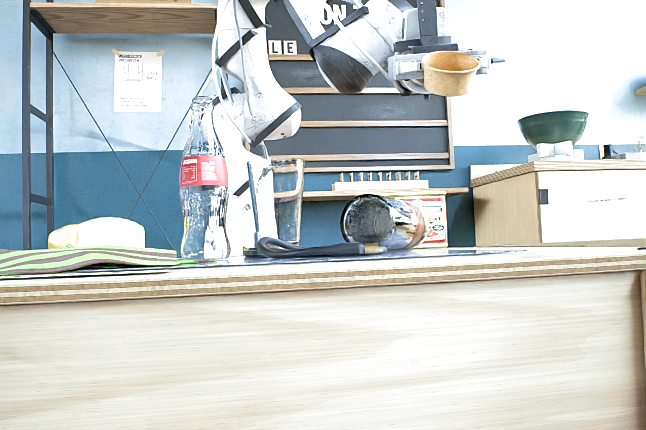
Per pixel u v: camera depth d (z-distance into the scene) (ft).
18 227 7.957
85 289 1.001
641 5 9.669
